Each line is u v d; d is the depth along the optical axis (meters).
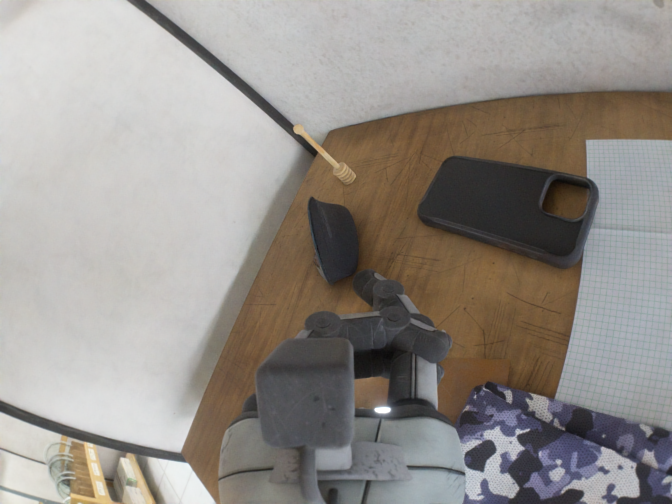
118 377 0.426
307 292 0.400
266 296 0.450
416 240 0.330
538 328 0.215
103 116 0.377
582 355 0.183
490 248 0.272
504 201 0.268
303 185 0.522
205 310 0.524
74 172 0.361
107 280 0.411
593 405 0.162
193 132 0.476
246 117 0.535
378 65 0.380
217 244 0.529
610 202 0.209
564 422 0.166
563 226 0.221
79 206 0.373
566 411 0.169
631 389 0.147
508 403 0.192
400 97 0.420
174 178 0.467
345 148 0.495
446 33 0.293
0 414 1.392
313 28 0.357
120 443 0.416
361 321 0.156
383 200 0.388
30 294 0.331
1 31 0.230
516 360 0.215
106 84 0.369
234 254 0.552
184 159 0.473
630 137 0.210
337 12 0.321
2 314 0.300
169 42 0.419
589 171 0.231
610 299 0.184
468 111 0.362
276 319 0.414
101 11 0.331
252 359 0.408
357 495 0.081
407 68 0.366
